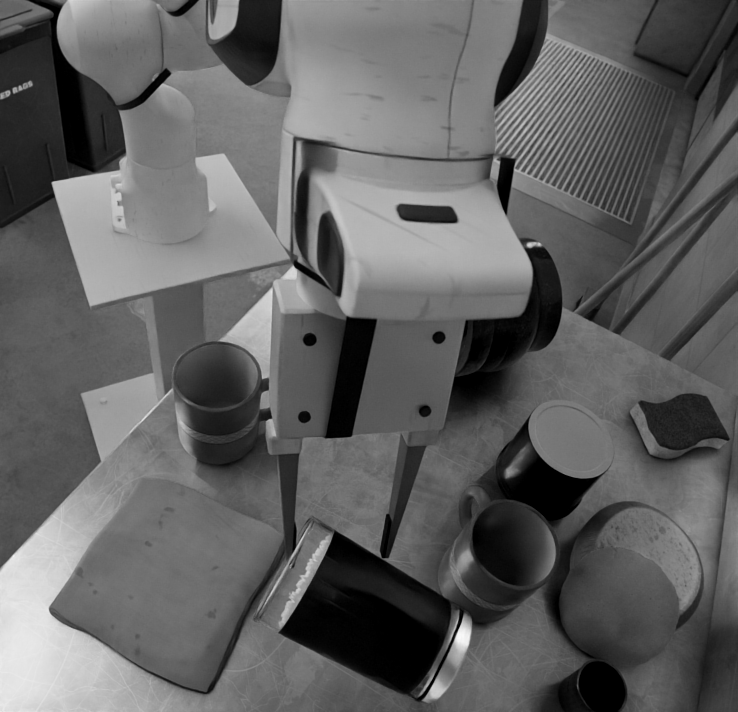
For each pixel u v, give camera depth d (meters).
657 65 4.118
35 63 1.752
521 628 0.544
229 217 1.099
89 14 0.735
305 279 0.262
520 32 0.293
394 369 0.287
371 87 0.205
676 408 0.719
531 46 0.300
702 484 0.686
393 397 0.295
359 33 0.196
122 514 0.533
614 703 0.484
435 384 0.298
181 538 0.530
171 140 0.899
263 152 2.515
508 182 0.235
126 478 0.568
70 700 0.443
